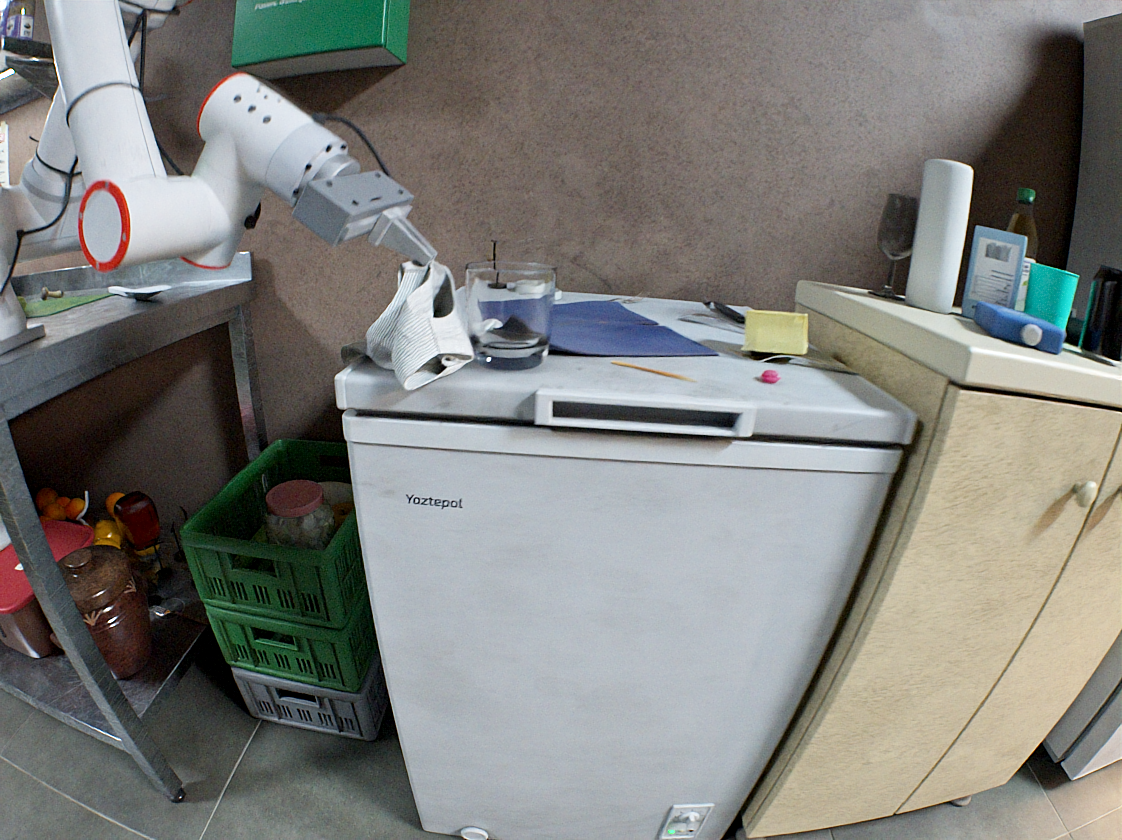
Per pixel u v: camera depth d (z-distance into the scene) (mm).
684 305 914
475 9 828
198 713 934
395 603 554
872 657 531
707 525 499
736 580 524
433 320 436
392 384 452
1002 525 458
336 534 808
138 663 788
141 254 359
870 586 525
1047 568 482
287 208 984
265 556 764
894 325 507
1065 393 392
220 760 841
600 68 868
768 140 902
